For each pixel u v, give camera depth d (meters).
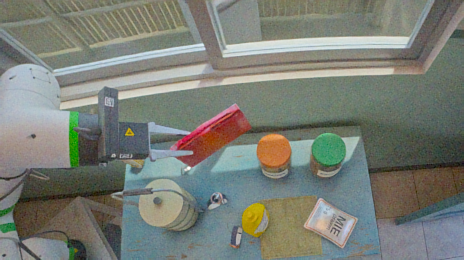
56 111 0.397
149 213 0.748
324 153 0.814
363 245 0.887
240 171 0.960
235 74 0.741
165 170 0.964
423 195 1.666
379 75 0.746
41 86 0.414
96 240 1.087
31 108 0.373
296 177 0.952
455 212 1.393
